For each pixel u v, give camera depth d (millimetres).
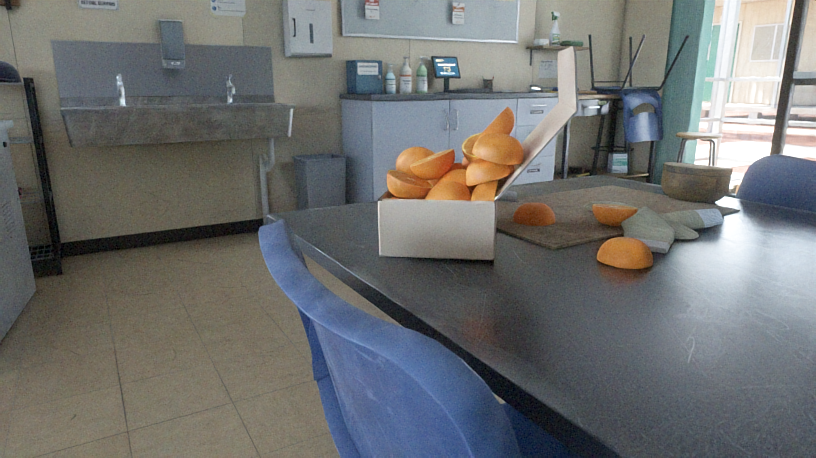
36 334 2241
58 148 3109
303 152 3831
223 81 3464
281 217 1017
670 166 1128
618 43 5114
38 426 1641
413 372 318
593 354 504
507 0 4380
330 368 579
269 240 579
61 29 2996
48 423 1655
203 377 1912
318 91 3788
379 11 3868
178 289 2726
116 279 2866
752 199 1215
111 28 3109
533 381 458
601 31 4975
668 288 664
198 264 3099
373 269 734
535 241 850
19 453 1522
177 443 1562
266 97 3608
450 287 669
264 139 3676
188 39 3316
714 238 875
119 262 3137
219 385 1861
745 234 898
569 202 1121
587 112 4416
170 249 3379
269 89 3616
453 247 764
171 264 3100
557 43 4585
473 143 863
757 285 673
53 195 3147
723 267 739
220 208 3632
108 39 3114
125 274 2940
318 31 3573
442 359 324
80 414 1700
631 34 5036
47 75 3010
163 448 1541
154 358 2044
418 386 371
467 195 772
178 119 3023
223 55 3430
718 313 592
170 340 2187
